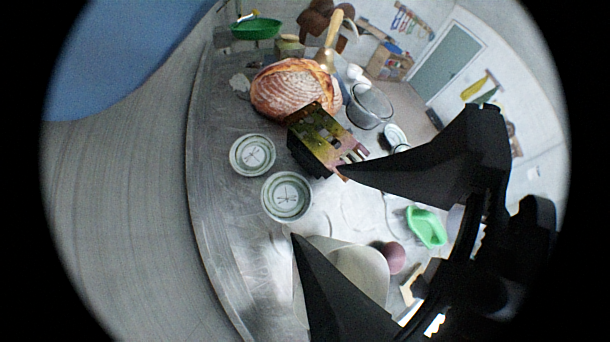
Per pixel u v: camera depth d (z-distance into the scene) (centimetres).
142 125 8.6
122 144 5.7
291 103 25.3
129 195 5.6
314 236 21.2
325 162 19.3
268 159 26.3
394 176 5.7
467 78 127.4
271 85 25.1
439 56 167.9
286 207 23.5
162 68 11.8
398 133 37.2
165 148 12.8
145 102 9.0
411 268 21.6
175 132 15.9
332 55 40.2
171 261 7.5
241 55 42.6
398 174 5.4
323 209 25.4
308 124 21.6
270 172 26.6
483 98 106.3
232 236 20.2
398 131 37.1
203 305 7.4
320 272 5.1
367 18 125.4
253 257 19.3
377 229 25.2
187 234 12.2
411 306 17.0
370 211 26.7
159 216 8.7
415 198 6.2
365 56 197.0
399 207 28.2
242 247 19.7
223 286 10.9
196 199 14.9
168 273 6.2
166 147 13.1
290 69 25.1
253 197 24.0
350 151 20.4
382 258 11.2
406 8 95.3
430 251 23.9
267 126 30.8
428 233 22.7
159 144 11.6
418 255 23.2
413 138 175.9
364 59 203.6
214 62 37.9
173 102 15.7
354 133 34.8
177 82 16.8
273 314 14.7
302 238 7.9
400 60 218.8
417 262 22.4
